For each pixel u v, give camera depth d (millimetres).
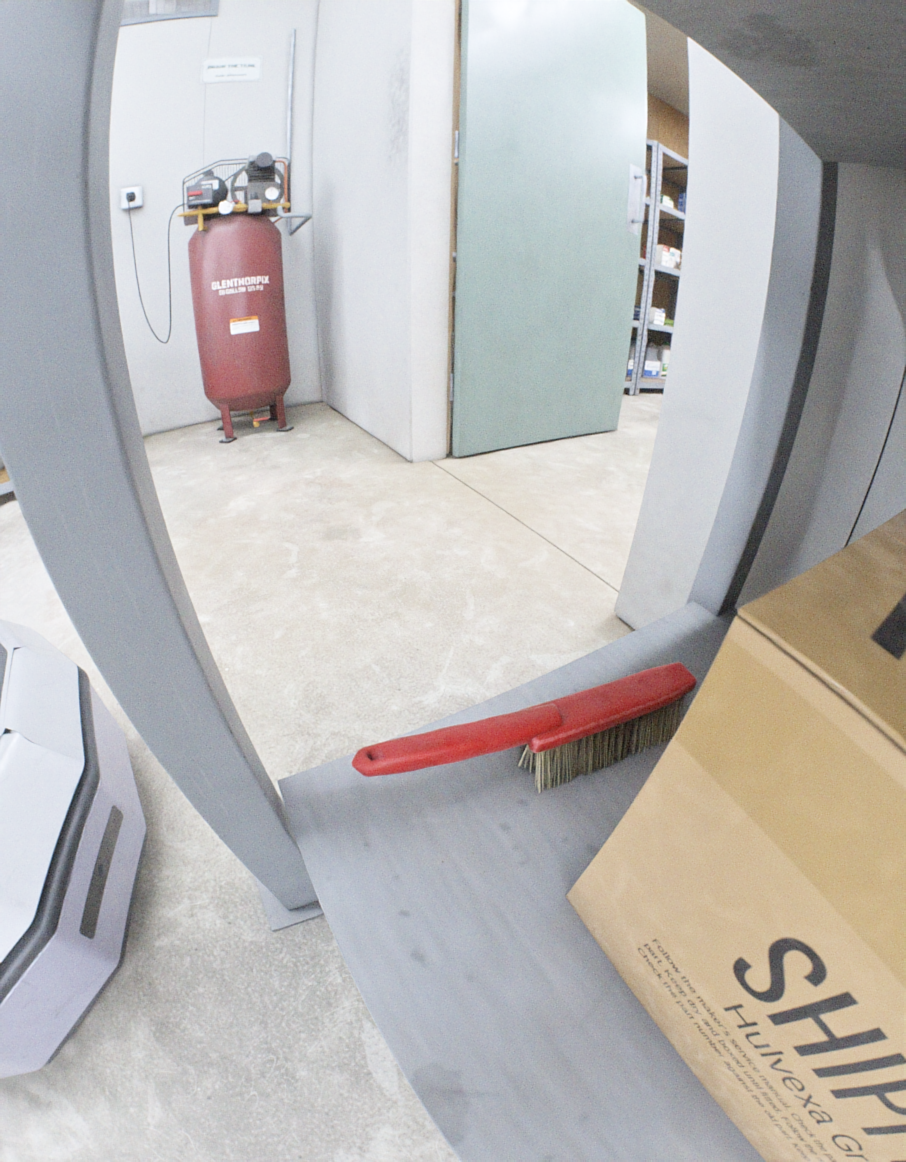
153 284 1587
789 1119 71
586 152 1122
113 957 257
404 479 1366
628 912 187
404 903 249
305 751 568
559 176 1134
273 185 1318
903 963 56
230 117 1277
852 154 170
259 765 293
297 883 354
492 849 284
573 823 299
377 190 1139
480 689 673
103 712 439
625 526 1139
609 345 1659
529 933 232
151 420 1924
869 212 243
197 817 467
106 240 113
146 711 193
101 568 151
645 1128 115
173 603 177
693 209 424
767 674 106
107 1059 198
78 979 212
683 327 518
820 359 371
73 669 408
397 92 851
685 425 573
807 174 230
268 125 1385
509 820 303
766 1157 71
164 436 1924
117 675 176
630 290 1570
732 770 121
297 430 1864
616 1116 125
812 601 114
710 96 309
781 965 99
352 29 892
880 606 112
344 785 324
